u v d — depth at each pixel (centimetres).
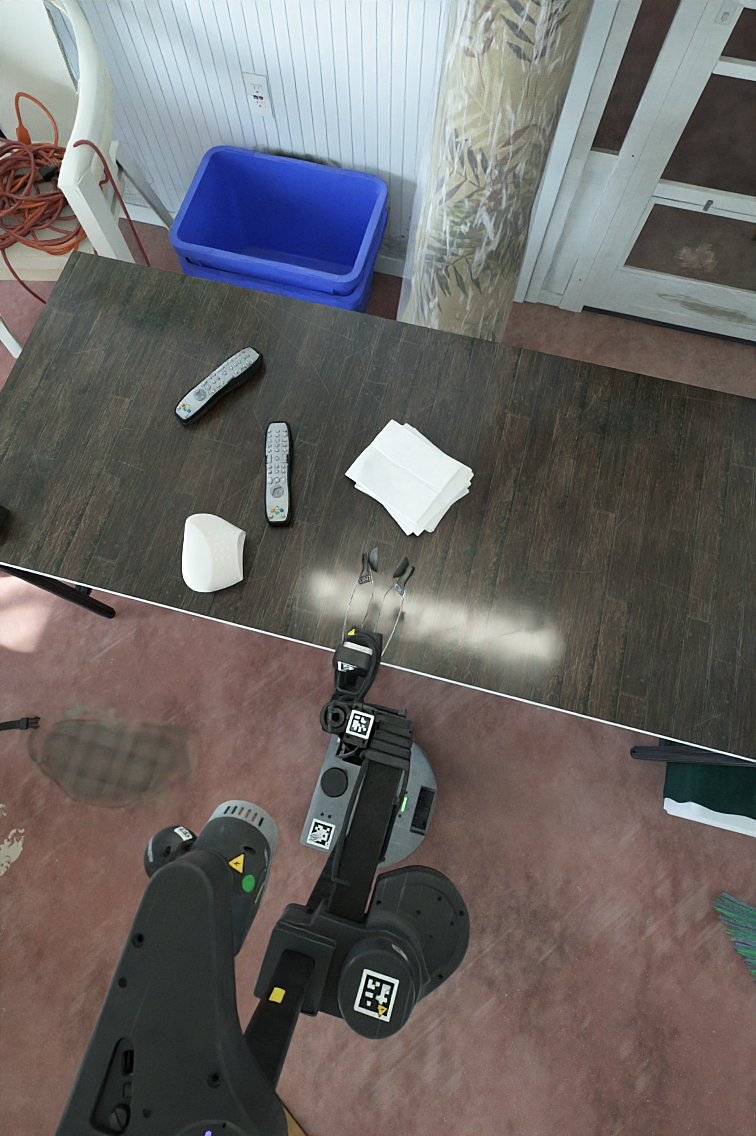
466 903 163.2
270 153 189.4
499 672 107.7
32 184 172.6
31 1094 150.6
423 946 70.5
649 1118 149.4
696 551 114.4
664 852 167.0
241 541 113.7
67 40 171.6
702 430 121.9
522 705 178.5
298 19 151.2
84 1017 155.4
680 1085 151.4
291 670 181.4
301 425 122.1
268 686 180.0
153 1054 35.1
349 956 66.9
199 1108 34.3
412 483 115.8
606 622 110.4
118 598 187.7
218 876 39.8
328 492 117.8
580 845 167.5
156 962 36.4
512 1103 150.3
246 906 45.2
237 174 192.1
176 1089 34.6
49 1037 154.1
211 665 181.8
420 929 71.1
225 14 154.5
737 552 114.3
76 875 165.0
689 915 162.5
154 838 51.3
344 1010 63.2
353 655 82.4
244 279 182.3
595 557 114.0
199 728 176.4
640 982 157.9
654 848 167.3
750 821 152.5
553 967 158.9
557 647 109.0
